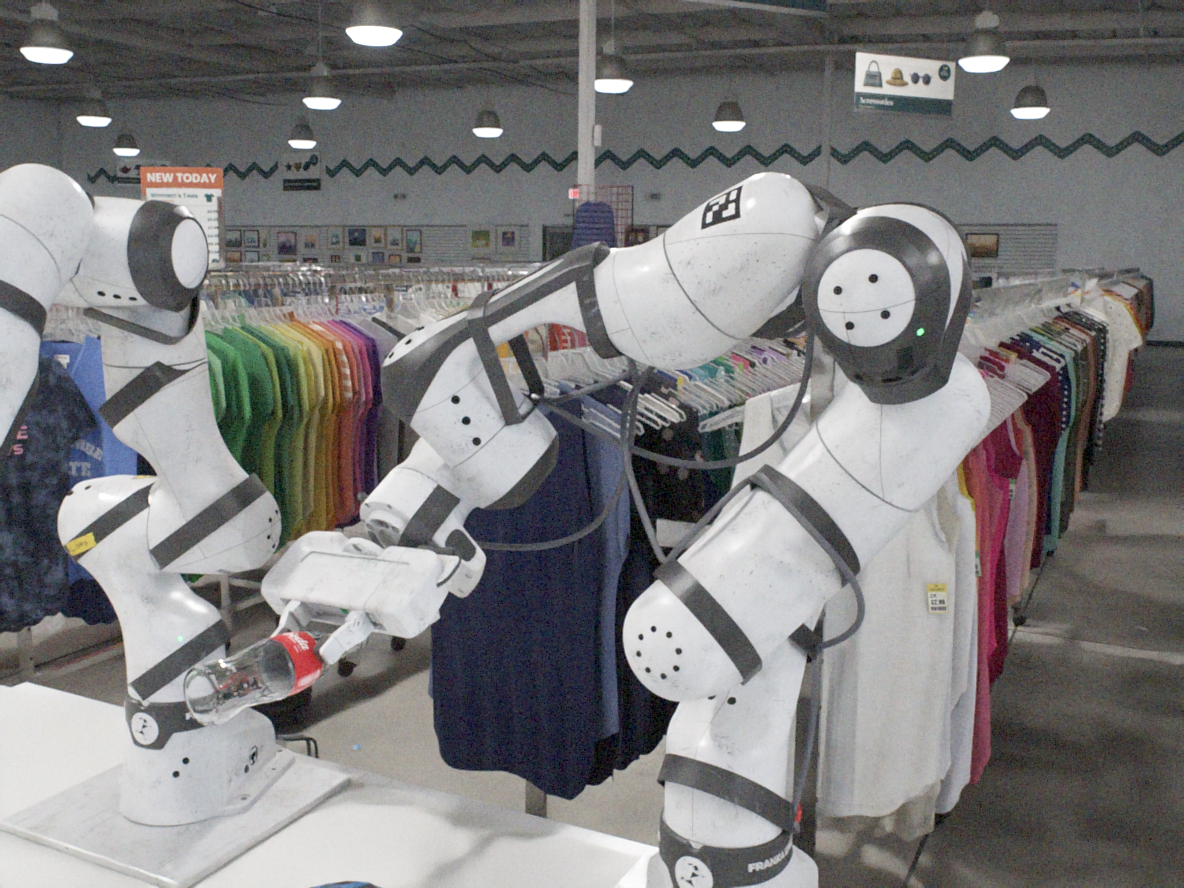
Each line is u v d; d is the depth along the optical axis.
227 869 1.235
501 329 0.978
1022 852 2.850
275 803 1.359
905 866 2.778
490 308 0.977
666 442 2.064
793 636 0.998
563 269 0.945
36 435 2.754
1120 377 6.769
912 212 0.842
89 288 1.129
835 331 0.808
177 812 1.306
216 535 1.262
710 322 0.908
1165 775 3.288
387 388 1.023
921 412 0.852
